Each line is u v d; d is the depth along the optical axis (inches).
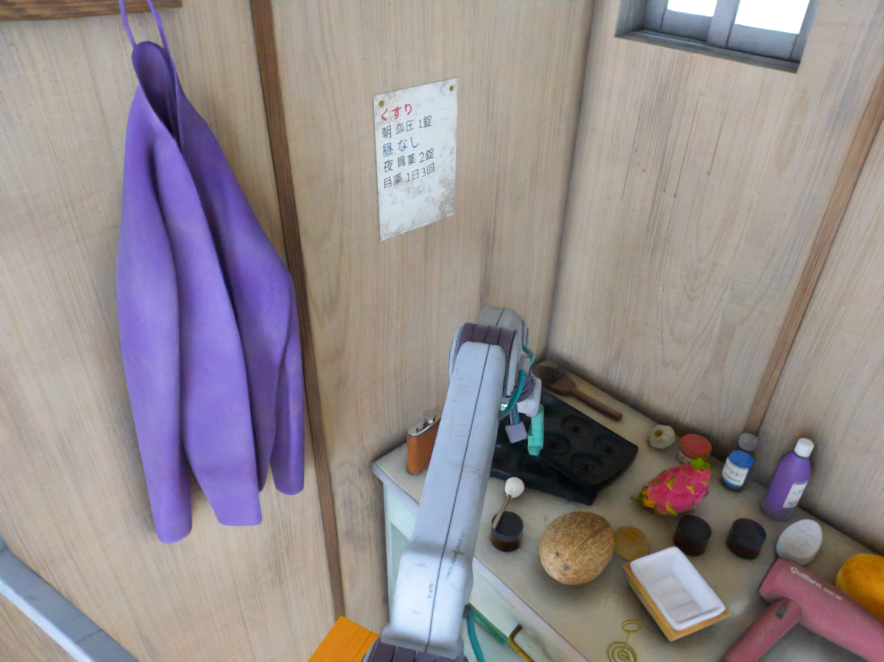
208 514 39.75
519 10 38.59
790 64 36.81
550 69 42.60
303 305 37.21
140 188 25.28
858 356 38.79
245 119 30.32
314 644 54.17
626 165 45.43
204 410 32.06
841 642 36.21
